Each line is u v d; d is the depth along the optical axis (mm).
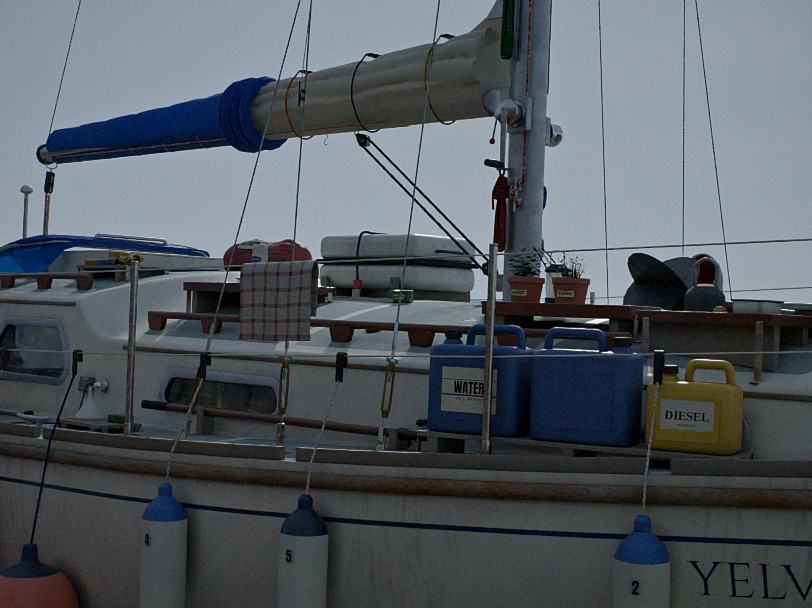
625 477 3338
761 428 3470
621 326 3954
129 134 6636
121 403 5047
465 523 3540
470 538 3538
